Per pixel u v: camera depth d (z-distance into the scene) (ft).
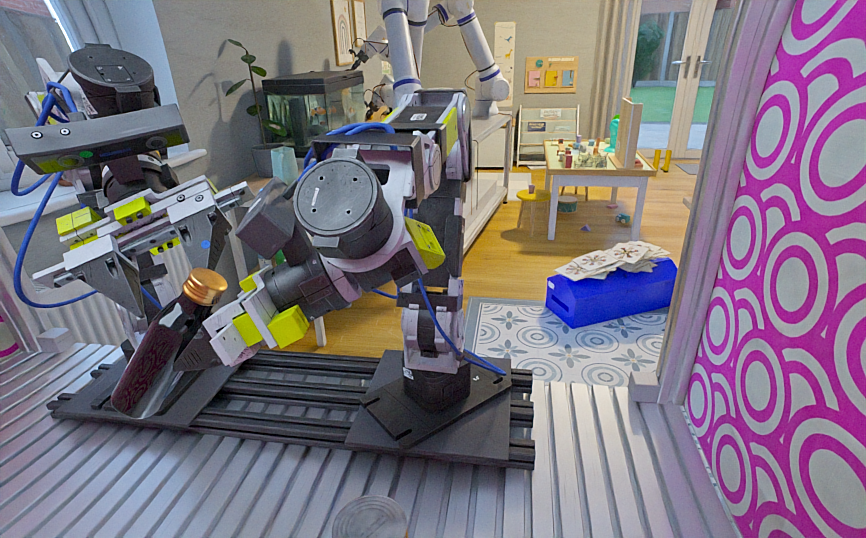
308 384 2.643
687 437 2.346
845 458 1.379
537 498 2.065
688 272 2.224
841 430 1.385
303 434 2.335
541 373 6.700
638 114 9.640
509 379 2.601
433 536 1.919
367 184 1.072
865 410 1.313
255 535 1.940
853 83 1.432
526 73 16.912
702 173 2.103
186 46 5.949
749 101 1.881
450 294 2.117
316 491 2.132
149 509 2.064
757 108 1.889
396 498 2.086
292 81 7.271
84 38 5.325
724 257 2.132
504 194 13.097
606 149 11.768
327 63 10.303
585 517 2.017
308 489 2.140
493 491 2.104
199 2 6.144
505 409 2.393
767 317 1.748
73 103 1.404
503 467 2.270
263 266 7.311
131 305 1.394
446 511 2.066
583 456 2.264
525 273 9.563
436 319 2.087
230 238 6.871
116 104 1.439
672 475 2.146
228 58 6.822
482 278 9.416
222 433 2.429
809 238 1.529
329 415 2.563
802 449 1.533
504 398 2.465
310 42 9.425
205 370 2.751
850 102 1.428
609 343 7.308
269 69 7.958
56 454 2.376
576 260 8.024
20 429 2.552
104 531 1.989
